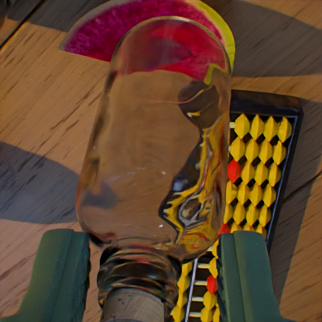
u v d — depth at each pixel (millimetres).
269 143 365
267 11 333
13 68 355
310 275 437
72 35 313
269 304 144
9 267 440
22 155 387
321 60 348
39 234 422
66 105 367
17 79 358
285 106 350
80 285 156
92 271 440
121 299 152
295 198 401
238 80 356
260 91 359
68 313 142
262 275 154
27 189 402
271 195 378
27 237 424
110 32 313
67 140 380
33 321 138
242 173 372
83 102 366
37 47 347
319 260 429
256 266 156
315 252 426
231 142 379
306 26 337
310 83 356
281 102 353
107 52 307
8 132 378
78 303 152
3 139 381
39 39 344
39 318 139
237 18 335
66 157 387
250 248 162
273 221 393
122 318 148
